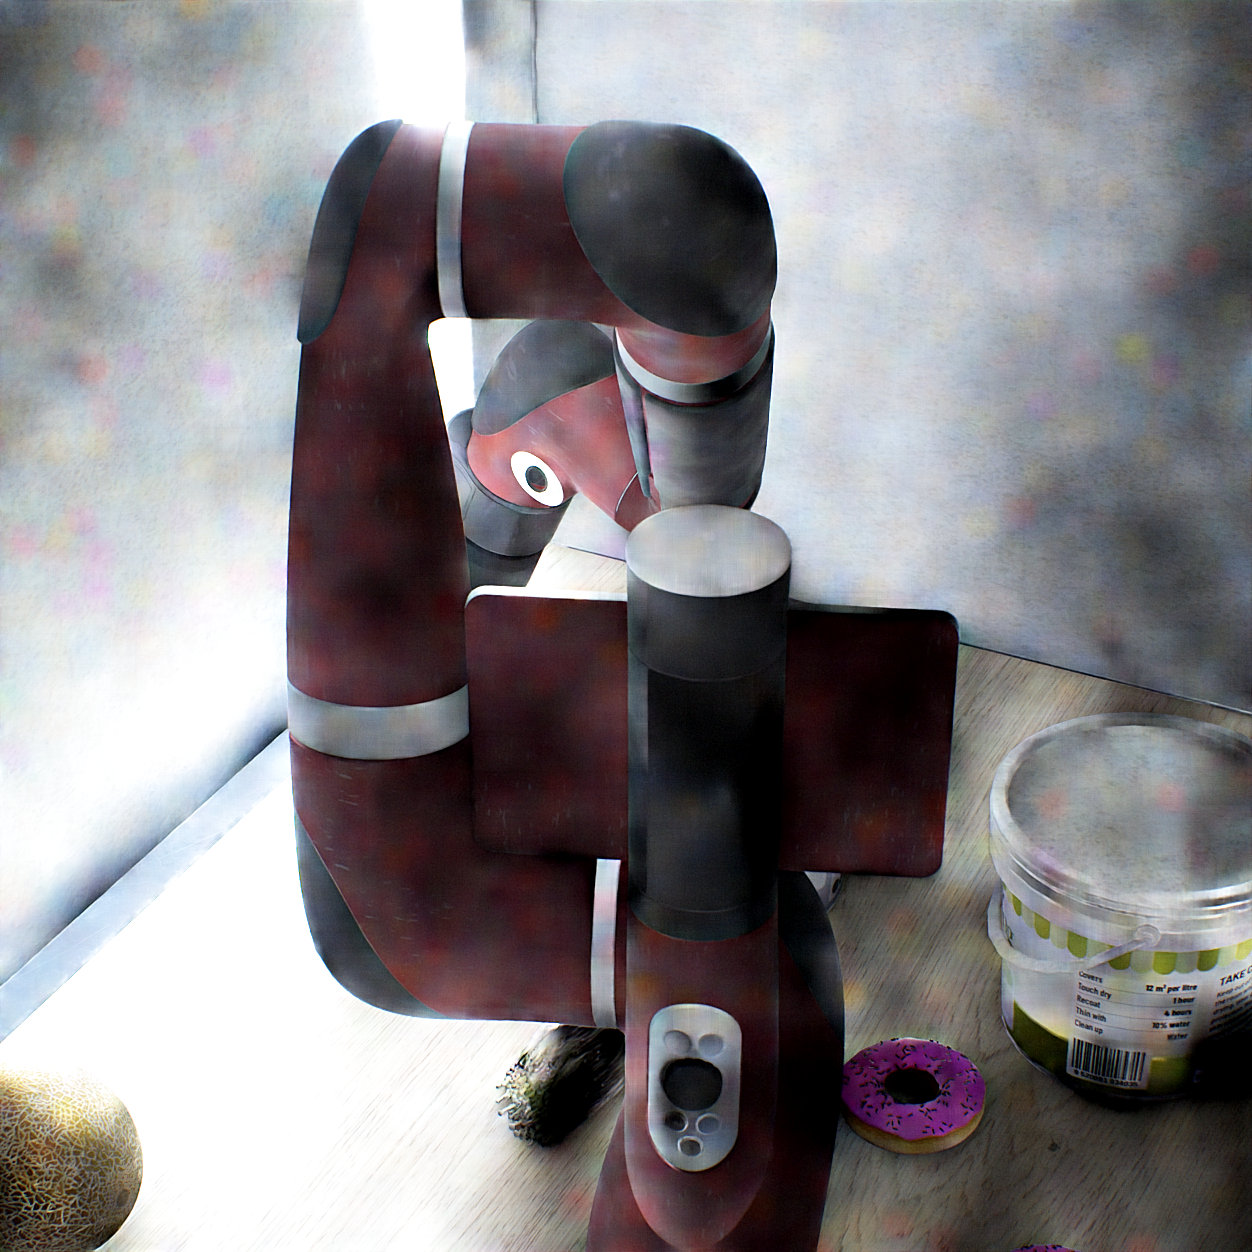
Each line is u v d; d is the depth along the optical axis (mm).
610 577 2495
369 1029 1911
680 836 1320
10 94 1736
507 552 1828
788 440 2371
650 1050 1397
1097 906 1736
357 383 1345
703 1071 1382
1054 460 2254
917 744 1340
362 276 1326
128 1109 1831
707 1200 1425
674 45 2234
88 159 1835
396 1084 1858
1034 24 2073
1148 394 2182
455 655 1425
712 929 1347
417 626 1401
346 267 1327
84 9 1787
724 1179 1421
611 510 1727
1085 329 2181
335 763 1427
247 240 2049
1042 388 2226
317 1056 1884
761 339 1433
